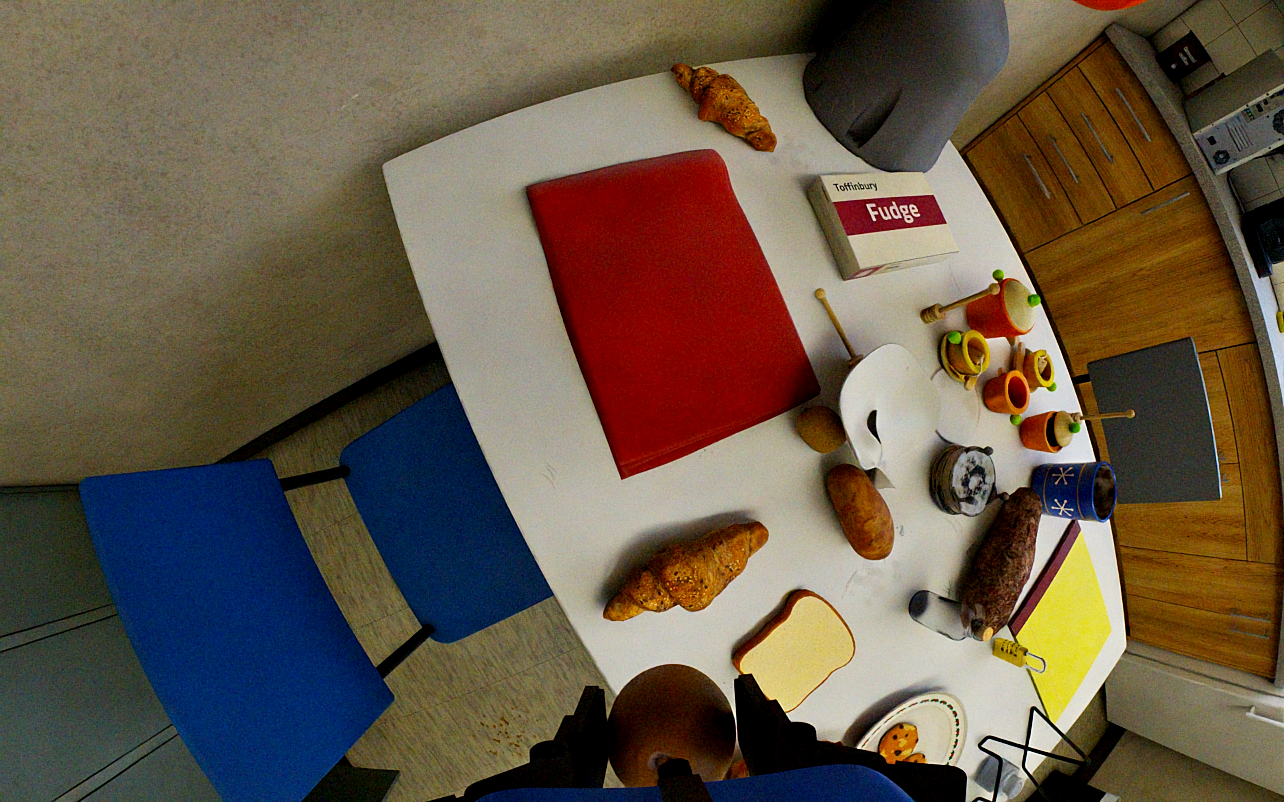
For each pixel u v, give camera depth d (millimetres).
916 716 359
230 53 183
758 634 351
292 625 336
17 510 282
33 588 266
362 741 835
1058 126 929
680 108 430
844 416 351
